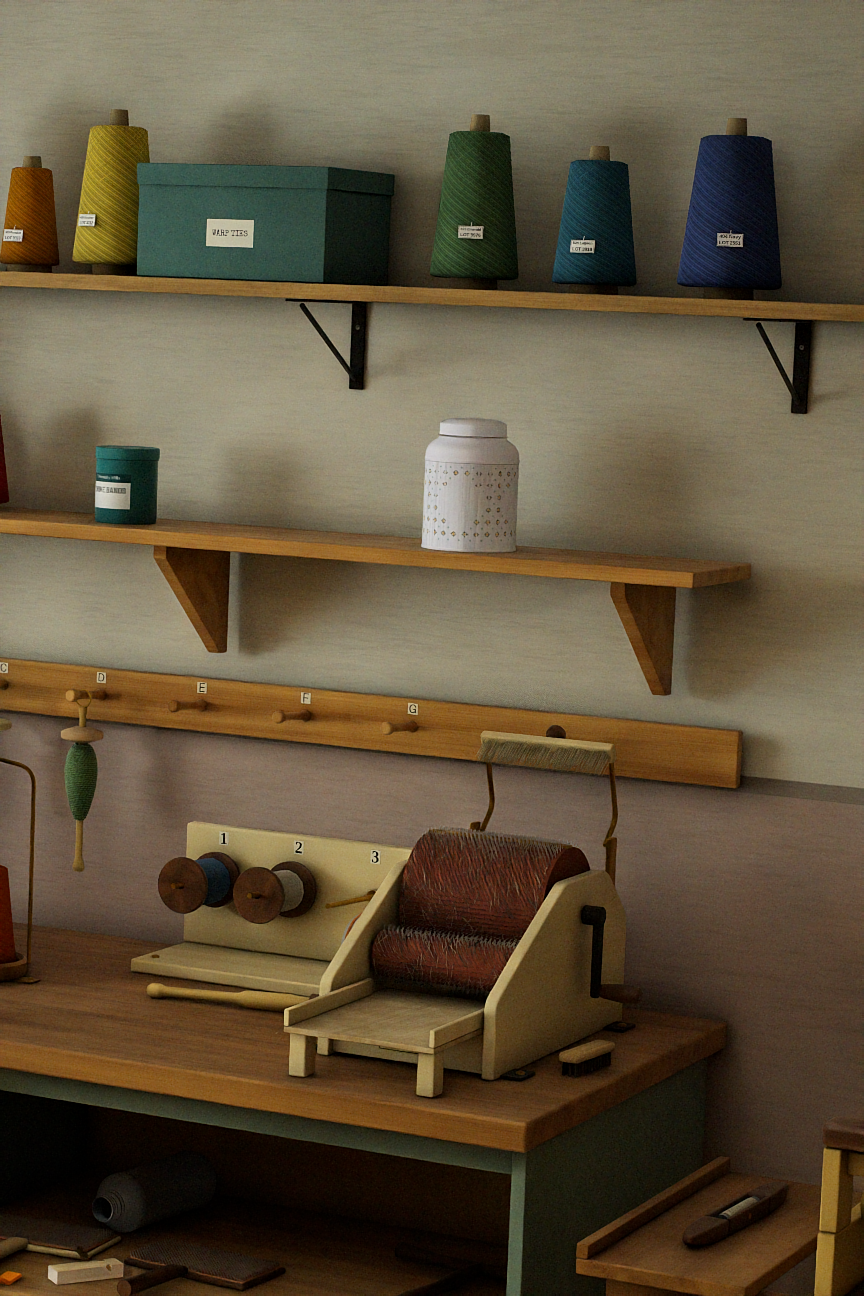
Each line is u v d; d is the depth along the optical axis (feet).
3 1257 14.865
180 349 16.101
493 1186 15.508
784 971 14.978
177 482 16.167
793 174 14.665
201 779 16.238
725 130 14.788
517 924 14.247
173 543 15.294
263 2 15.754
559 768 14.872
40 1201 15.906
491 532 14.800
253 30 15.789
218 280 15.085
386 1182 15.756
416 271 15.512
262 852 15.780
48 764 16.621
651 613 14.736
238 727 15.981
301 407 15.835
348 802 15.890
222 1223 15.659
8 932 15.311
